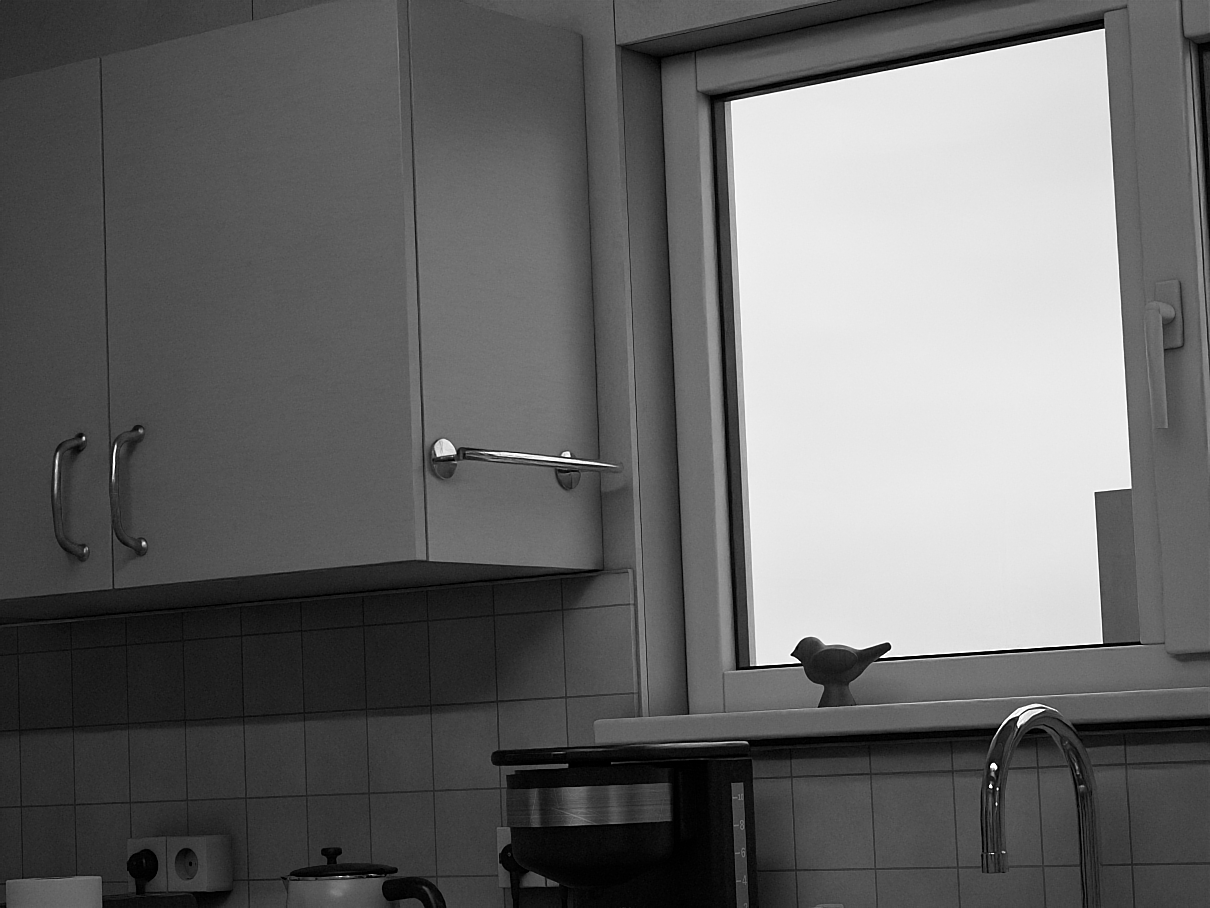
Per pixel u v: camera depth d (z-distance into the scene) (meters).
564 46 3.544
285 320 3.378
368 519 3.290
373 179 3.313
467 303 3.355
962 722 3.157
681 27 3.493
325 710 3.739
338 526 3.315
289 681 3.777
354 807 3.703
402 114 3.298
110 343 3.537
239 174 3.431
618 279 3.525
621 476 3.506
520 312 3.430
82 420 3.557
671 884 3.193
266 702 3.797
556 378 3.472
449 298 3.331
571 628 3.525
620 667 3.481
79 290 3.572
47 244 3.608
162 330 3.488
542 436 3.442
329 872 3.397
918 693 3.357
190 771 3.867
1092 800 3.017
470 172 3.381
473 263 3.371
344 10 3.352
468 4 3.406
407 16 3.324
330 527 3.321
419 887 3.391
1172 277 3.181
